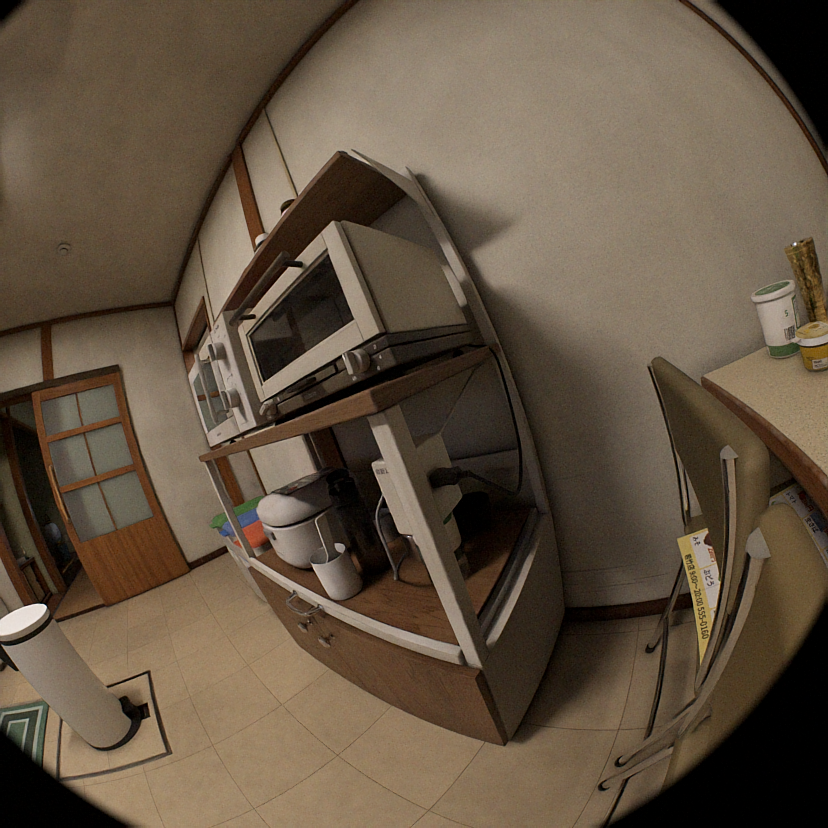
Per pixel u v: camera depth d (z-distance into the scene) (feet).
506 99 1.428
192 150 3.649
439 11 1.282
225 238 4.799
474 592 1.298
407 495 0.913
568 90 1.082
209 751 0.824
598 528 1.675
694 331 1.050
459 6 1.139
